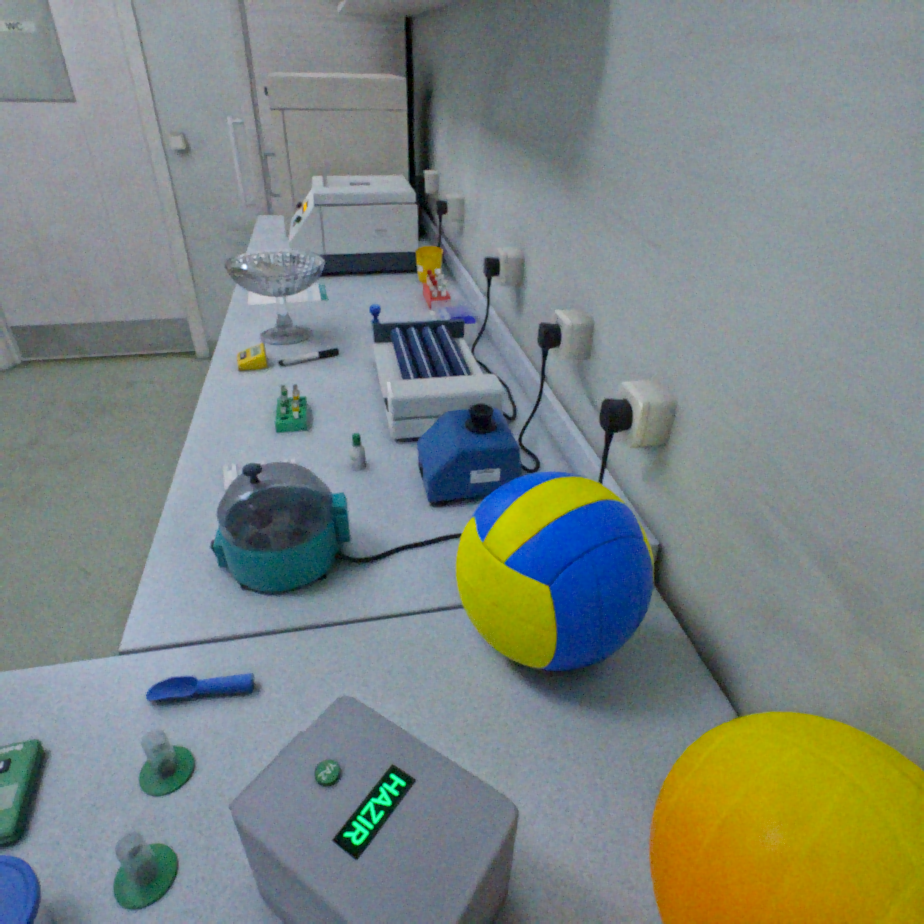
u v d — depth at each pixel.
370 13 2.127
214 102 2.854
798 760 0.385
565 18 0.940
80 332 3.359
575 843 0.532
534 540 0.574
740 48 0.563
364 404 1.186
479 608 0.605
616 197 0.830
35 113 2.805
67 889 0.494
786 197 0.524
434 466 0.900
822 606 0.527
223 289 3.314
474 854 0.402
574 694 0.656
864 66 0.438
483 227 1.555
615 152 0.821
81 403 3.015
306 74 2.093
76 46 2.706
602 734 0.618
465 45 1.563
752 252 0.573
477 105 1.501
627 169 0.793
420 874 0.392
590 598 0.563
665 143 0.700
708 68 0.611
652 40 0.706
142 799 0.554
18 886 0.444
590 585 0.562
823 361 0.501
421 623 0.733
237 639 0.716
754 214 0.565
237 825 0.418
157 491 2.432
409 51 2.464
